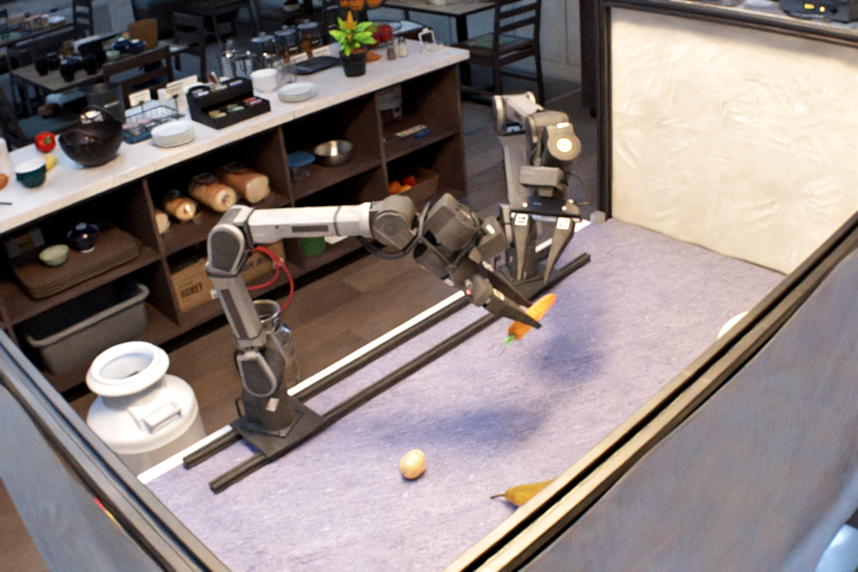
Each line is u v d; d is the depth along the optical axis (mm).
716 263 2048
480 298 1374
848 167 1741
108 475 657
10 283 3206
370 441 1596
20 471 970
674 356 1738
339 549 1363
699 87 1946
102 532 654
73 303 3538
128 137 3277
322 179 3799
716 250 2092
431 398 1695
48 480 799
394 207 1343
